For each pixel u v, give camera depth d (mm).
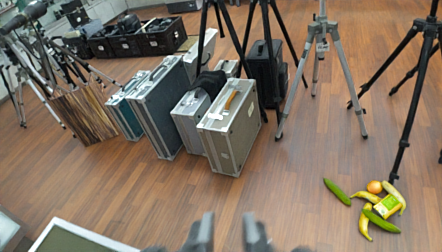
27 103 2873
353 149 1434
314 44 2422
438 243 960
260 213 1272
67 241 323
